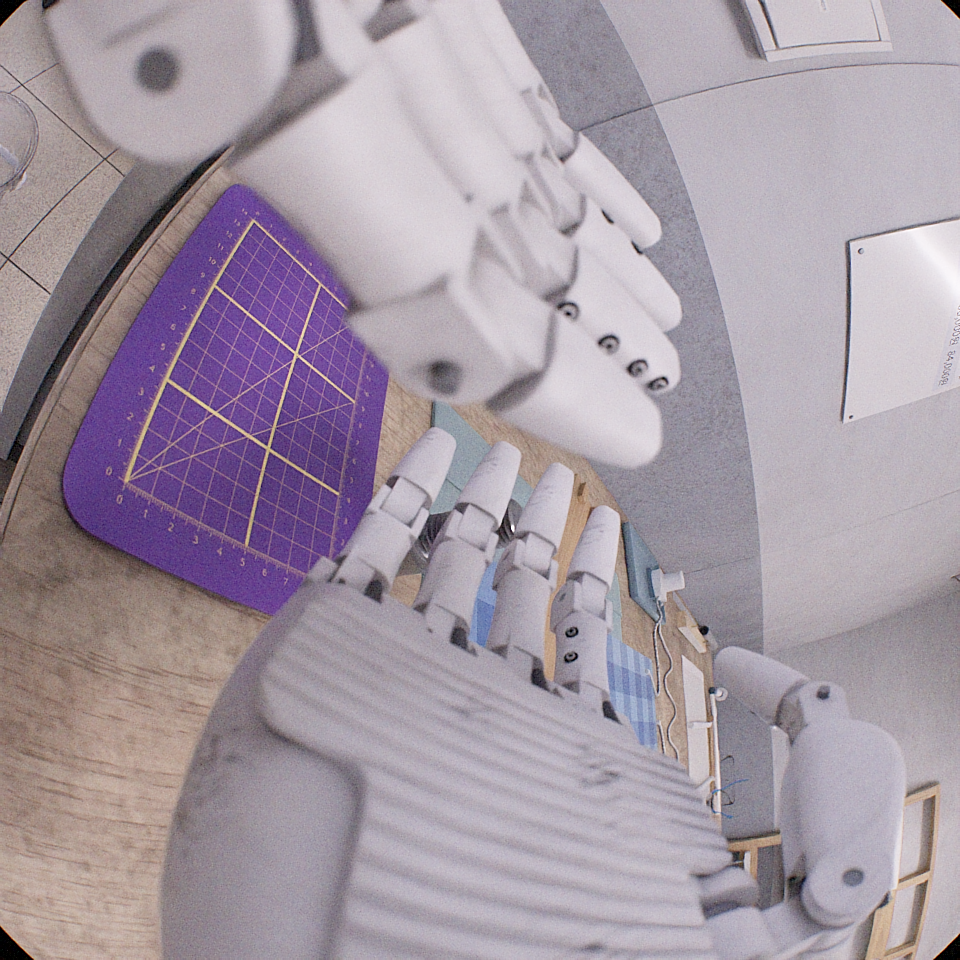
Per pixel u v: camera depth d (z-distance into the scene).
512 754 0.057
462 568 0.122
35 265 0.672
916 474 0.657
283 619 0.068
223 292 0.175
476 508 0.143
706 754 1.058
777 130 0.252
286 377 0.200
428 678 0.064
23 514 0.092
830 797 0.055
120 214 0.289
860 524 0.825
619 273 0.083
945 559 1.114
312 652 0.054
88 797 0.081
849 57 0.177
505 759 0.054
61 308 0.358
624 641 0.564
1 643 0.076
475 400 0.053
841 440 0.580
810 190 0.289
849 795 0.053
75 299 0.353
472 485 0.147
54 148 0.671
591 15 0.202
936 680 1.484
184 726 0.120
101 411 0.120
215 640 0.142
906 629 1.700
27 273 0.654
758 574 1.036
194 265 0.163
